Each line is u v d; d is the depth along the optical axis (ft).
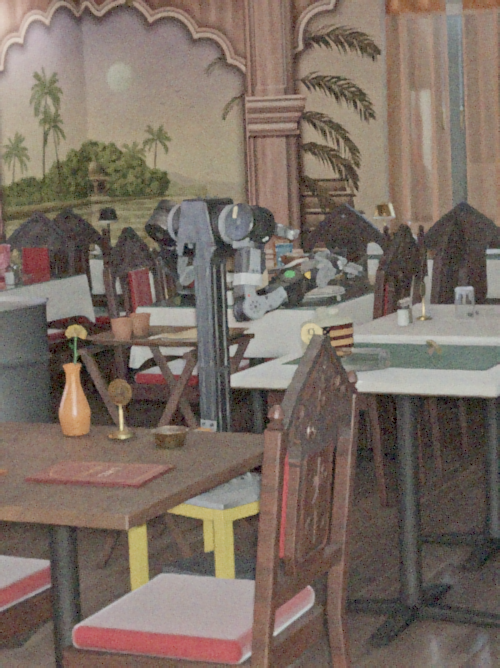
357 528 19.014
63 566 11.336
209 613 10.807
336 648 11.335
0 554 18.488
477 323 17.626
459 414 22.637
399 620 15.182
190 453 11.418
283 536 10.425
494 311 18.236
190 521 19.663
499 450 17.744
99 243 26.931
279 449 9.839
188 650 10.322
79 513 9.854
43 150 29.288
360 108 28.310
